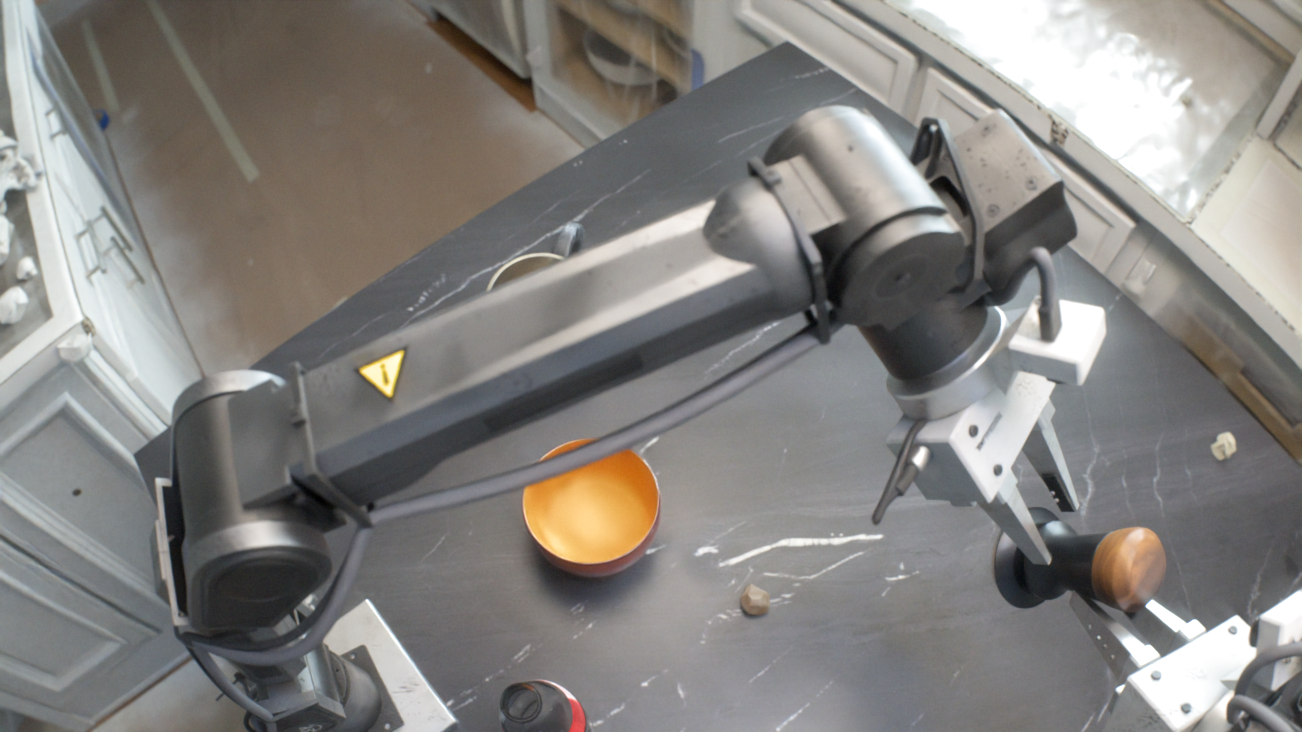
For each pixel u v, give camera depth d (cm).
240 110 231.2
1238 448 75.4
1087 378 80.7
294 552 29.2
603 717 64.9
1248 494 72.4
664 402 80.4
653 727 64.4
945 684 65.1
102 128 231.8
